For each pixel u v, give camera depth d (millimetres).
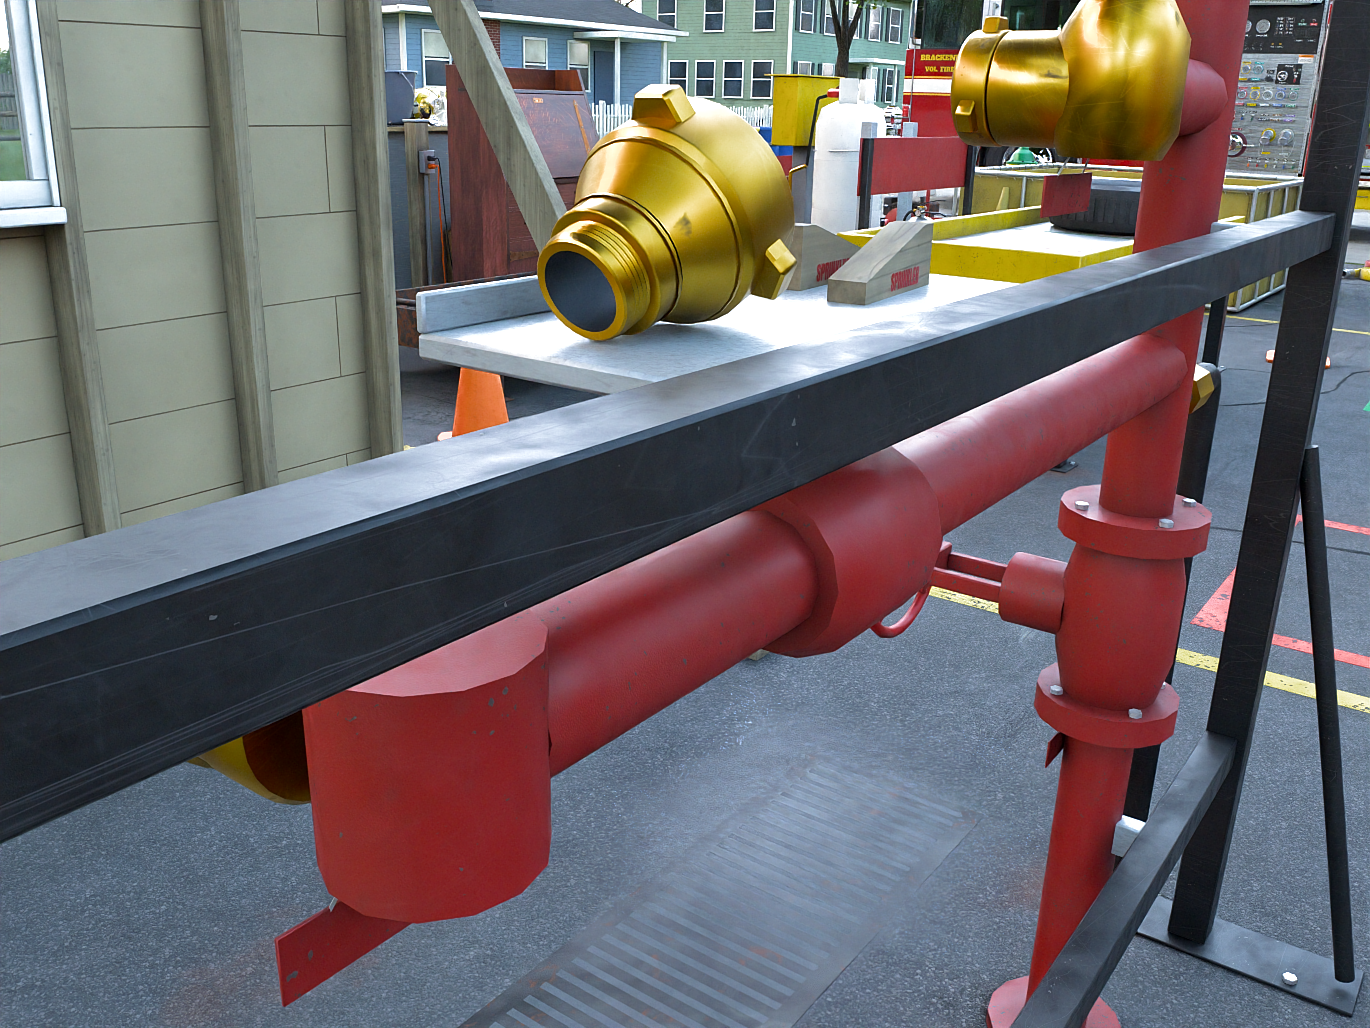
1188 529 1161
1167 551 1162
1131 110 878
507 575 312
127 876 1692
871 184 4931
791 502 603
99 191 2380
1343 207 1282
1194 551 1174
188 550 250
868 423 464
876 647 2480
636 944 1584
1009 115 935
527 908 1652
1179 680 2360
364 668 279
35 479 2397
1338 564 2996
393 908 420
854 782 1979
